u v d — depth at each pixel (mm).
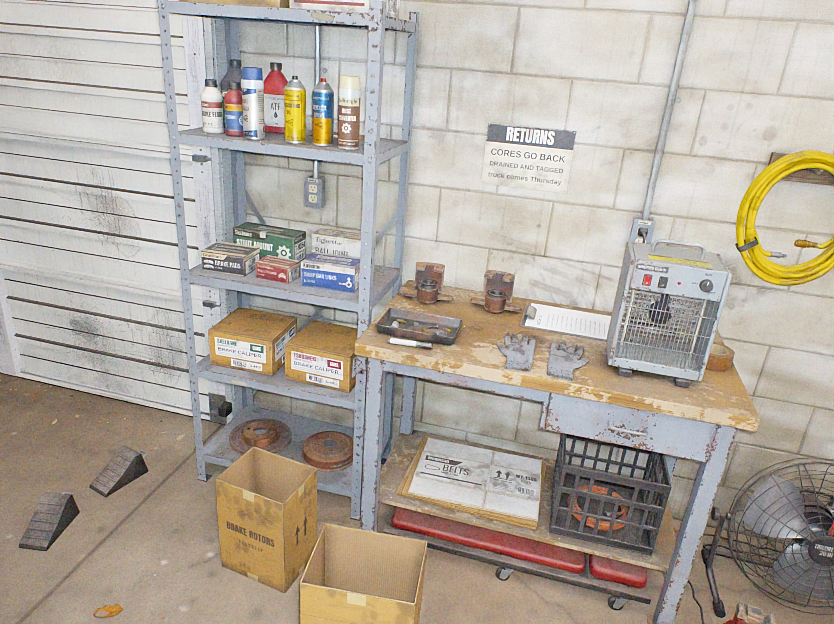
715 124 1922
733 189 1976
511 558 2218
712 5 1812
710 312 1683
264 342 2224
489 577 2130
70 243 2760
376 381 1898
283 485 2121
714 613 2055
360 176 2297
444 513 2097
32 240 2812
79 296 2861
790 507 2000
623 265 1778
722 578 2200
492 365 1748
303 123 1909
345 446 2461
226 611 1931
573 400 1733
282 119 2085
